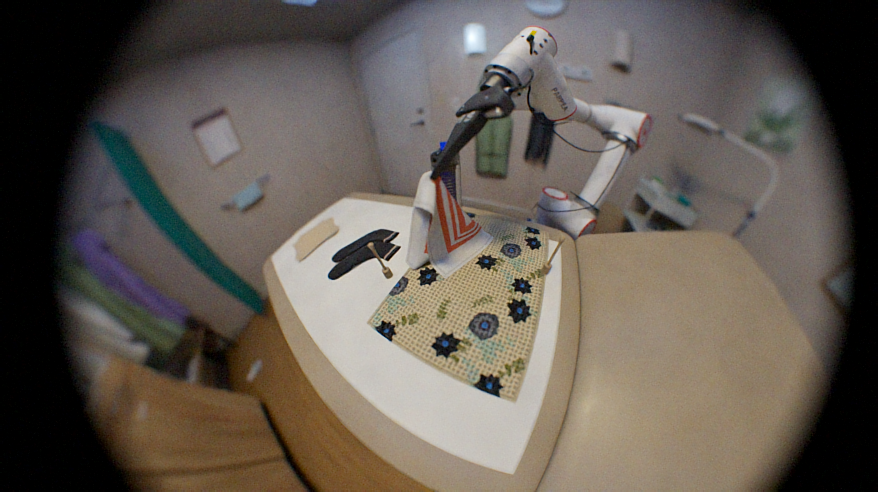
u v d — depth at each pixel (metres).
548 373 0.191
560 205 0.499
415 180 1.933
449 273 0.351
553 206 0.522
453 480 0.086
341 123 1.279
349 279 0.358
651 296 0.173
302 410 0.442
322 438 0.356
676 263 0.160
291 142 0.889
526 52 0.112
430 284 0.335
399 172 1.945
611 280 0.259
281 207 1.052
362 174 1.890
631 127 0.209
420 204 0.254
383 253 0.405
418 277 0.350
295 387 0.535
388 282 0.347
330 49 0.584
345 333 0.259
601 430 0.086
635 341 0.149
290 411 0.407
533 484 0.066
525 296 0.297
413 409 0.170
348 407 0.160
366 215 0.581
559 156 1.021
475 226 0.384
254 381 0.440
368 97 1.236
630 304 0.198
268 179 0.828
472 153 1.378
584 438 0.091
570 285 0.305
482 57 0.676
